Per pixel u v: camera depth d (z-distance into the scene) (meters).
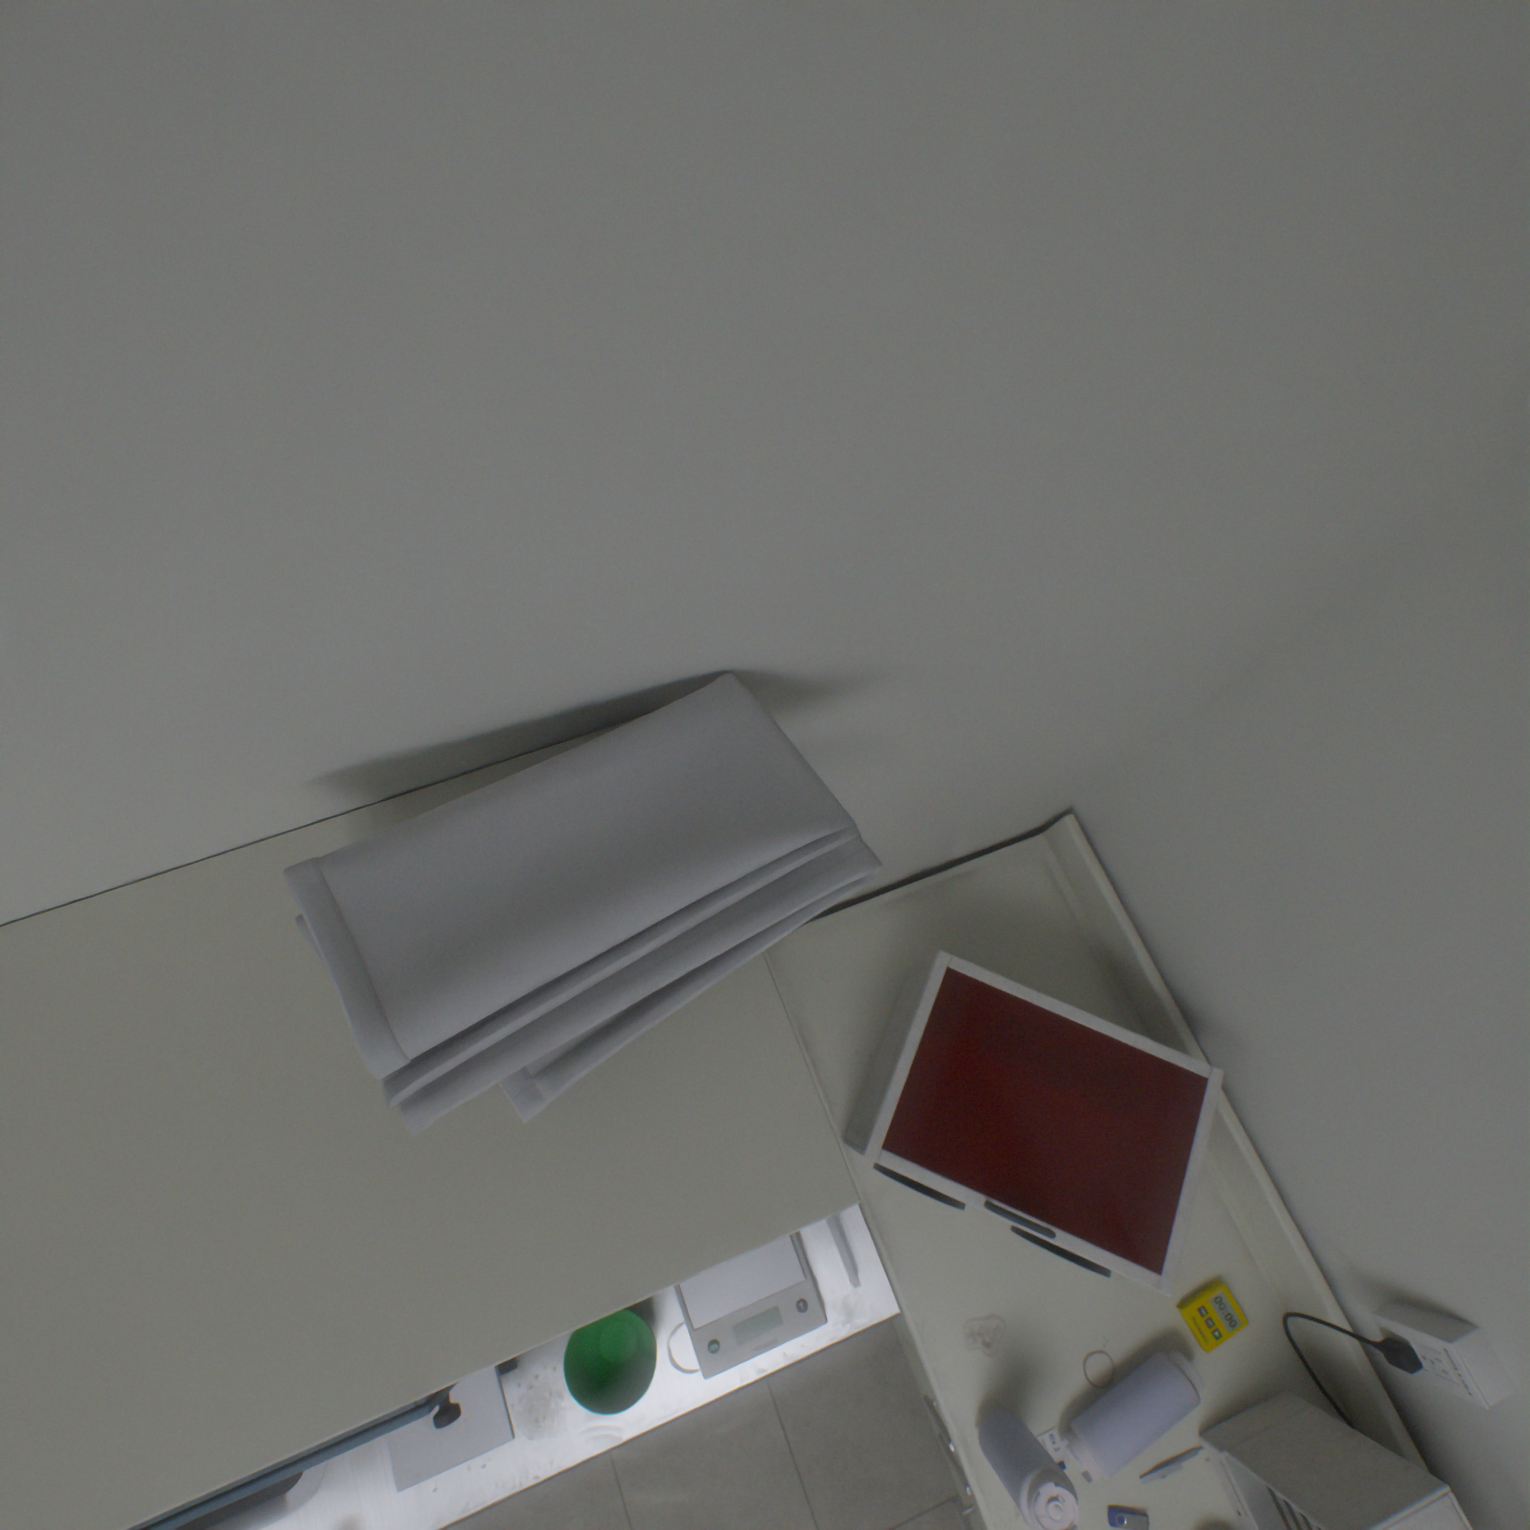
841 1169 0.344
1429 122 0.243
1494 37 0.223
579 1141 0.343
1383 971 0.805
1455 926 0.712
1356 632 0.703
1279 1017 0.980
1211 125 0.215
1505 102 0.247
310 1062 0.350
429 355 0.192
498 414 0.215
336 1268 0.325
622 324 0.204
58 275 0.151
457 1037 0.313
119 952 0.361
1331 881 0.828
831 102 0.174
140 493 0.197
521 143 0.159
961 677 0.538
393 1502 1.011
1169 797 1.033
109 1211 0.328
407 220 0.164
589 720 0.395
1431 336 0.358
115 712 0.265
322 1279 0.323
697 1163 0.343
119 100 0.132
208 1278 0.322
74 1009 0.353
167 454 0.191
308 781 0.350
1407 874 0.740
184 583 0.227
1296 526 0.512
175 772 0.308
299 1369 0.313
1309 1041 0.944
